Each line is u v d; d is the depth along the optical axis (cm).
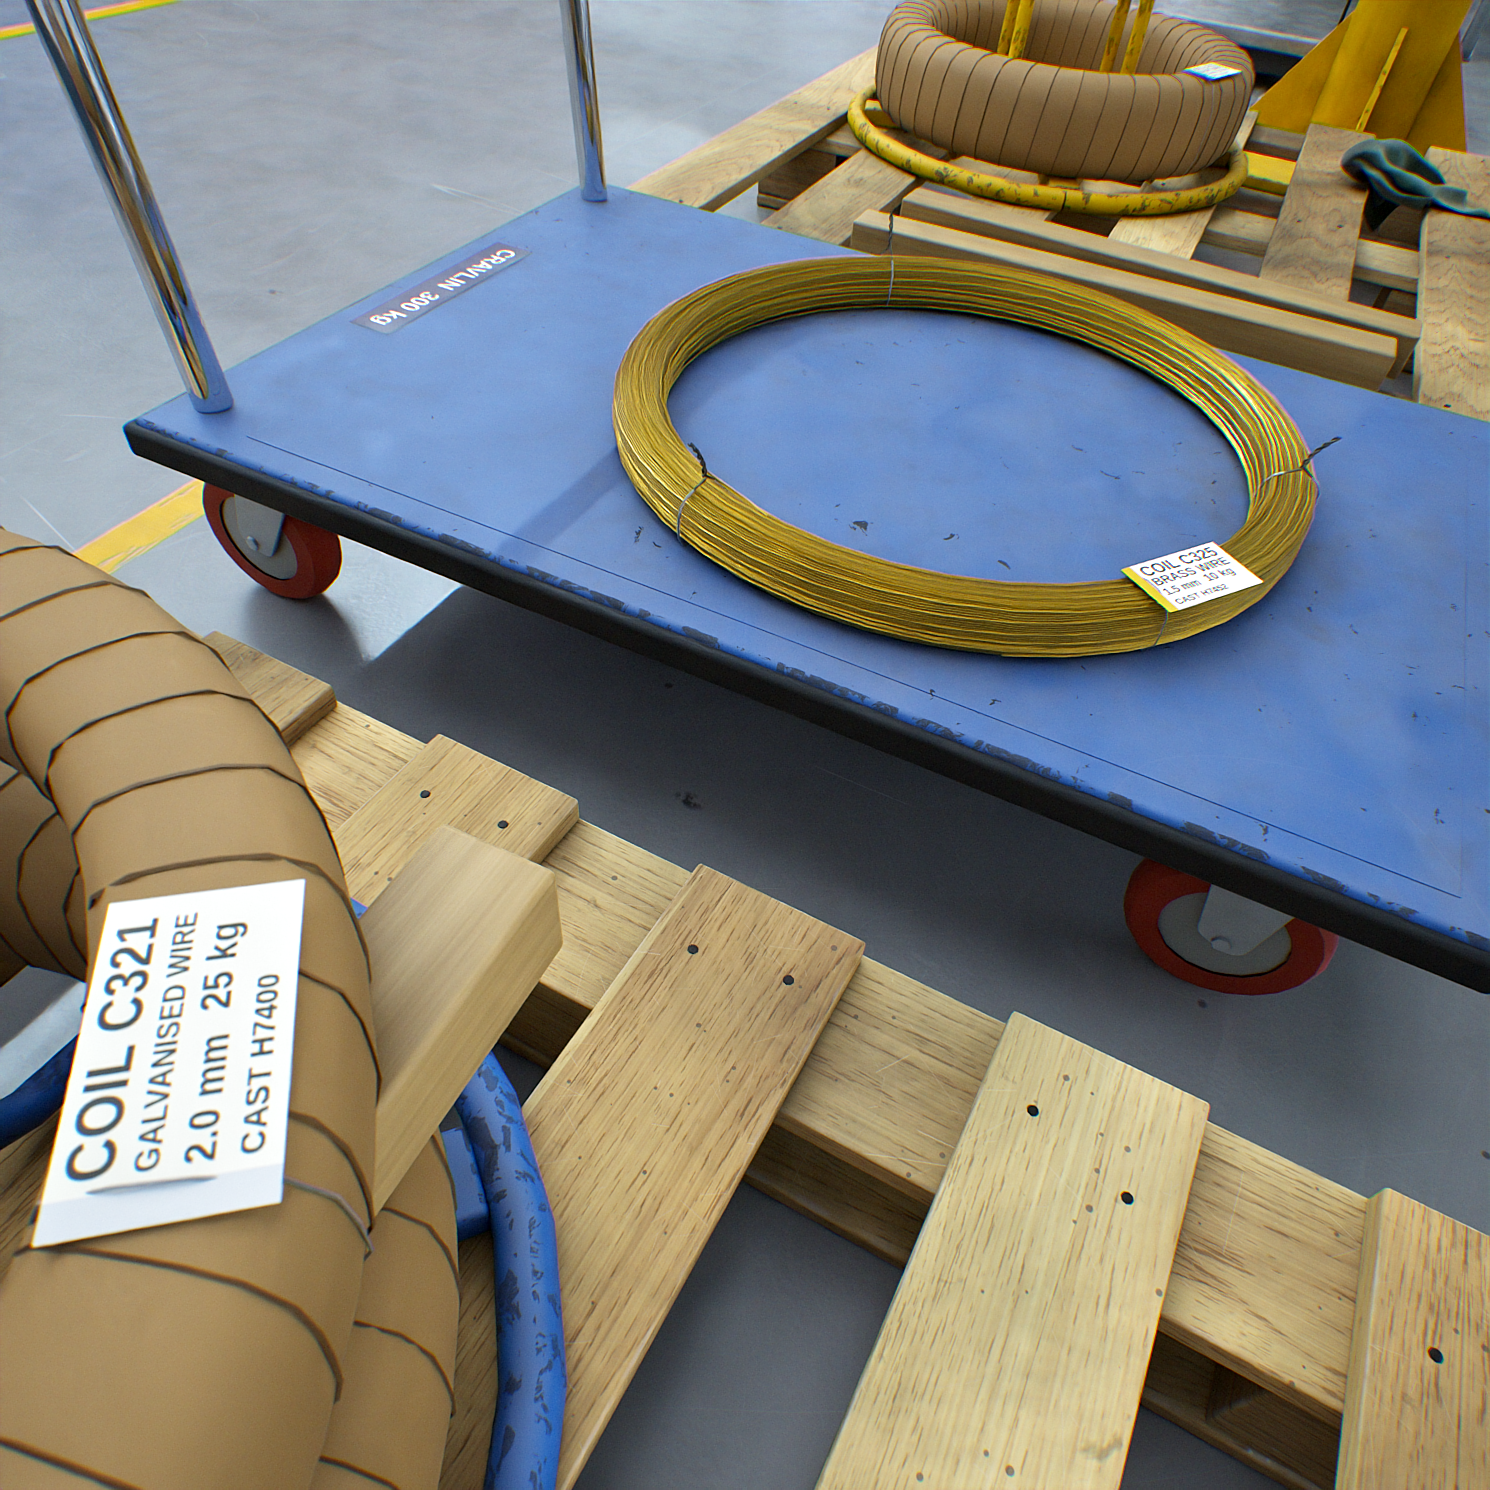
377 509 65.7
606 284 89.9
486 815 57.2
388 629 86.1
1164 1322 44.1
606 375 79.0
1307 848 51.8
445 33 208.6
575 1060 47.9
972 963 68.1
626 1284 41.6
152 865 24.1
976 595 57.5
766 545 59.6
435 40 204.7
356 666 82.9
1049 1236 44.0
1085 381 83.9
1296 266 120.5
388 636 85.5
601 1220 43.2
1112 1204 45.1
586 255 93.8
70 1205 18.8
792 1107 49.0
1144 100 120.4
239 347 116.4
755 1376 51.1
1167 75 122.8
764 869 72.1
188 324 67.6
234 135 161.5
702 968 51.7
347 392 74.8
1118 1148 46.8
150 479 98.2
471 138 167.7
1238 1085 63.4
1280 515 65.2
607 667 84.8
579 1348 39.9
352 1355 27.8
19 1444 16.4
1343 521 72.4
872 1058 51.0
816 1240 55.7
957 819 76.4
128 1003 21.5
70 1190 19.0
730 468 71.3
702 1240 43.1
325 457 69.0
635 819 74.3
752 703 83.1
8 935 41.7
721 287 82.1
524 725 79.8
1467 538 72.2
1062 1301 42.2
